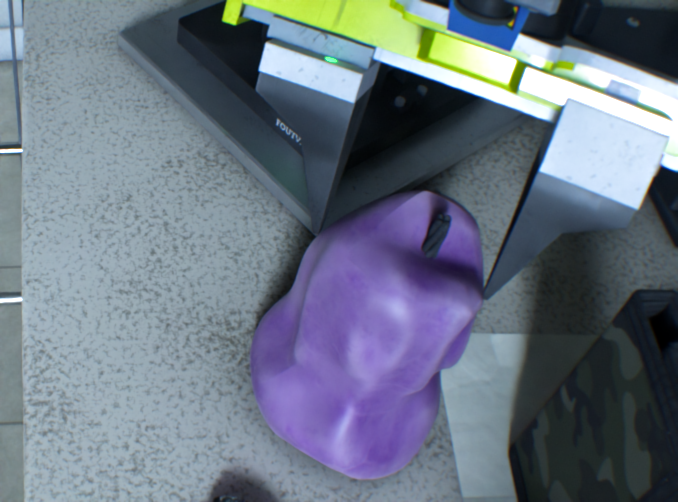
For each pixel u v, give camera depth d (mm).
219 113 516
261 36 537
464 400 423
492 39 279
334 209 476
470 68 286
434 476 399
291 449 405
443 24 286
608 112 284
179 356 431
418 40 311
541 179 303
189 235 475
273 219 485
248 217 485
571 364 438
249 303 451
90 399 415
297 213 482
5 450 1369
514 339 446
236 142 503
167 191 494
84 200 487
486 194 506
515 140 535
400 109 499
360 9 316
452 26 283
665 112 284
